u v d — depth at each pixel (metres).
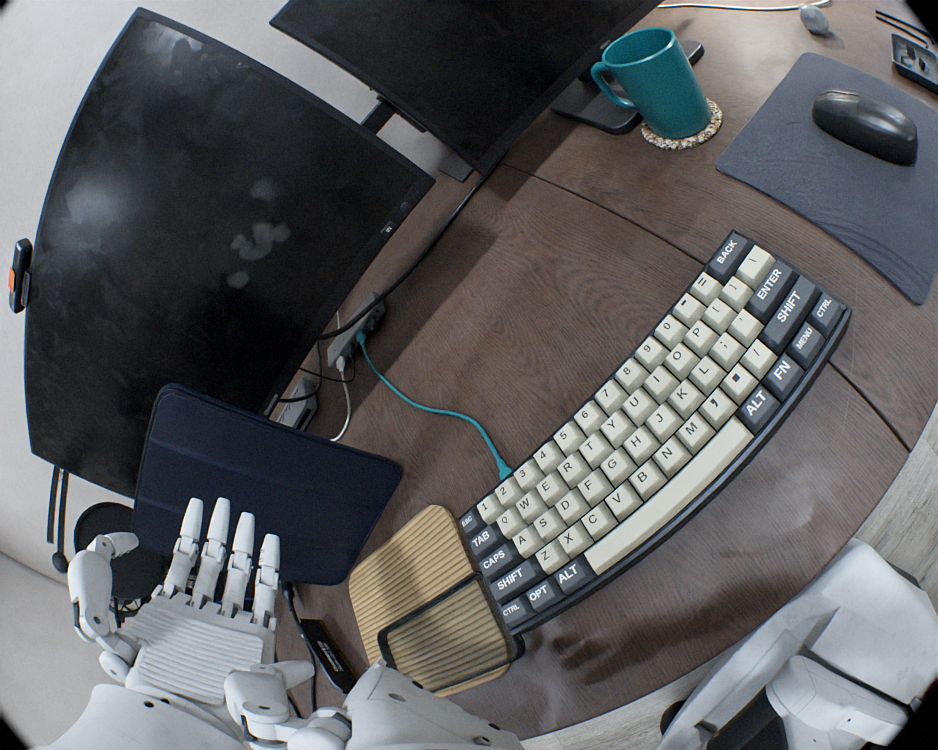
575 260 0.332
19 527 0.676
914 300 0.095
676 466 0.182
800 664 0.195
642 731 0.523
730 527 0.165
